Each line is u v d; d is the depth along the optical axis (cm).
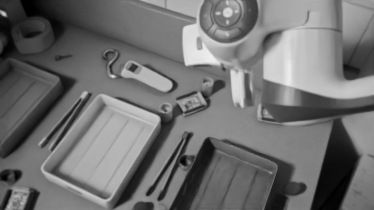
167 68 101.5
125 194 78.7
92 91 96.1
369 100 38.7
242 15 39.6
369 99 38.7
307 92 41.0
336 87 40.6
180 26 92.3
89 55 104.2
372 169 94.7
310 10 41.2
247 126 90.0
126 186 79.0
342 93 40.2
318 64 41.2
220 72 98.7
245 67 55.0
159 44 101.0
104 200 72.8
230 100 94.9
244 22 39.5
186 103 91.8
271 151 85.8
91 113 88.9
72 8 105.8
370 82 38.8
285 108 42.2
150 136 82.4
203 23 41.7
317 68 41.2
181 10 90.4
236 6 39.9
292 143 87.2
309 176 82.0
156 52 104.2
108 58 102.4
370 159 96.5
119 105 89.6
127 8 95.8
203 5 41.8
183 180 75.7
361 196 90.1
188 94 93.5
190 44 56.6
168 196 78.6
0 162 82.9
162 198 78.3
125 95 95.4
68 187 76.5
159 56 104.3
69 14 108.6
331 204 116.9
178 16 90.6
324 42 41.4
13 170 81.7
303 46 41.4
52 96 91.6
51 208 76.5
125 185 78.2
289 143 87.2
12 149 84.4
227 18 40.3
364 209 88.1
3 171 79.5
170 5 90.7
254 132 89.0
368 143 97.5
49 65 101.5
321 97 40.8
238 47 41.3
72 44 106.8
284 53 42.4
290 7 40.8
